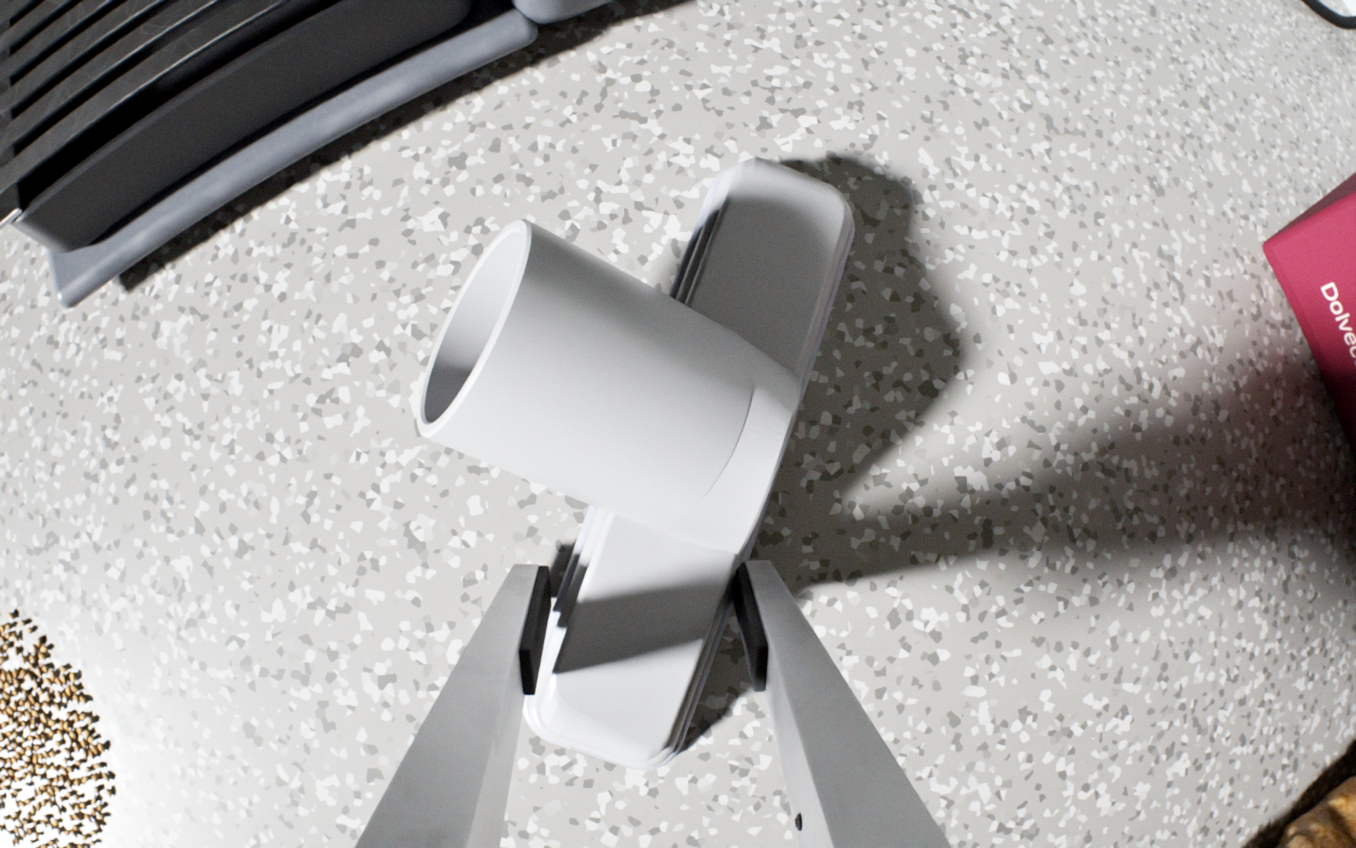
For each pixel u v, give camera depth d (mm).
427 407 128
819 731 102
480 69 181
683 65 185
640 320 119
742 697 162
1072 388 179
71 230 139
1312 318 181
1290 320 189
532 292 109
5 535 153
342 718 155
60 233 137
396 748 155
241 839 148
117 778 147
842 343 176
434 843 79
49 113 126
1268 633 173
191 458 161
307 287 169
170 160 144
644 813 157
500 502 165
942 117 188
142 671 152
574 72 183
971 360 178
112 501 158
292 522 161
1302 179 198
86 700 148
